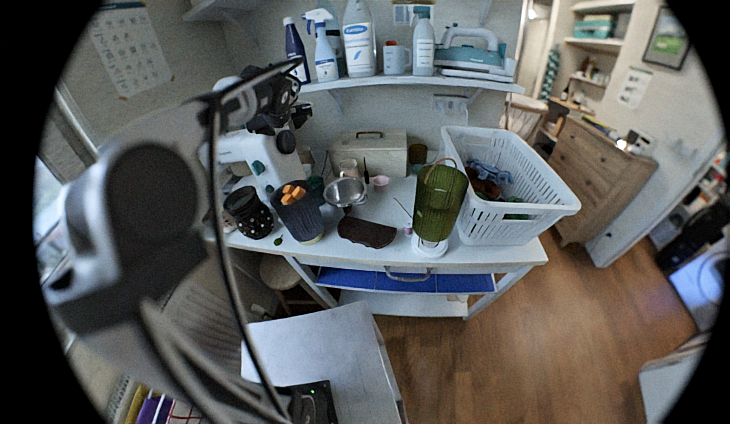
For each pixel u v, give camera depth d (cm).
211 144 11.0
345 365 28.6
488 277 67.0
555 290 100.0
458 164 42.3
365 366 28.5
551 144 215.8
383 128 85.8
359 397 24.4
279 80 21.5
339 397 24.4
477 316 97.9
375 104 77.7
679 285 61.9
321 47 46.2
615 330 68.3
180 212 7.5
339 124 85.9
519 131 141.6
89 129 17.3
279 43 58.4
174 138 8.1
